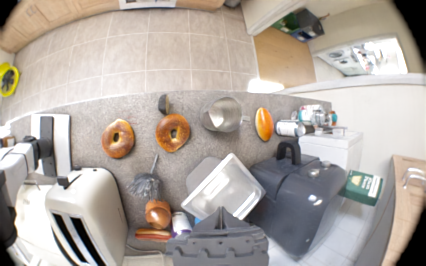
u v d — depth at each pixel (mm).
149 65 1162
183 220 367
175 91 394
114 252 200
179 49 1237
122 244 260
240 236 84
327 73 2261
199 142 430
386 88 284
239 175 366
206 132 435
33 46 524
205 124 387
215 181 459
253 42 1508
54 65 772
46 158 242
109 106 334
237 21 1417
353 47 1285
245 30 1463
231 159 297
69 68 864
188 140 419
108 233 208
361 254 132
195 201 338
